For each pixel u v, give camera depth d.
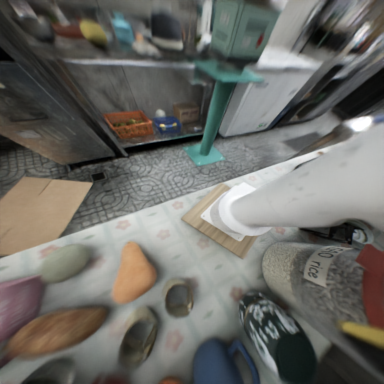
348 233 0.248
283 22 1.074
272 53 1.064
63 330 0.143
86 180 1.097
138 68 0.979
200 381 0.142
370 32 2.751
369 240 0.295
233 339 0.191
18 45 0.517
